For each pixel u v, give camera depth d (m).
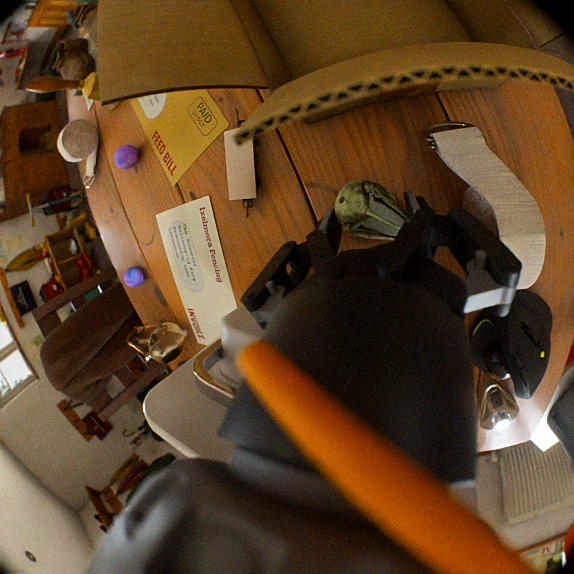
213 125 0.185
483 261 0.065
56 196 1.540
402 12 0.064
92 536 0.866
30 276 1.551
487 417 0.173
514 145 0.087
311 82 0.053
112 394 2.216
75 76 0.159
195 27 0.057
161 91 0.063
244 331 0.135
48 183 1.454
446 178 0.132
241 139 0.050
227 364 0.147
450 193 0.135
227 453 0.101
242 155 0.178
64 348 0.414
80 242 1.930
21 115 0.864
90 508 1.236
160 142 0.217
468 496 0.068
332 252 0.105
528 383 0.099
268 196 0.203
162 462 1.805
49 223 1.778
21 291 1.397
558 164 0.067
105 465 1.772
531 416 0.160
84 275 1.927
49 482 1.050
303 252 0.143
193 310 0.325
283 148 0.175
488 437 0.206
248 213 0.210
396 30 0.079
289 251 0.139
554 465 0.361
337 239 0.159
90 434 1.772
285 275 0.136
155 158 0.232
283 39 0.115
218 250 0.255
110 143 0.252
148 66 0.054
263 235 0.224
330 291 0.053
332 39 0.104
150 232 0.295
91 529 0.952
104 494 1.457
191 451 0.098
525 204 0.071
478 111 0.091
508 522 0.329
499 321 0.132
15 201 1.142
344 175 0.167
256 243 0.232
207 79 0.071
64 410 1.599
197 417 0.119
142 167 0.247
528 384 0.099
